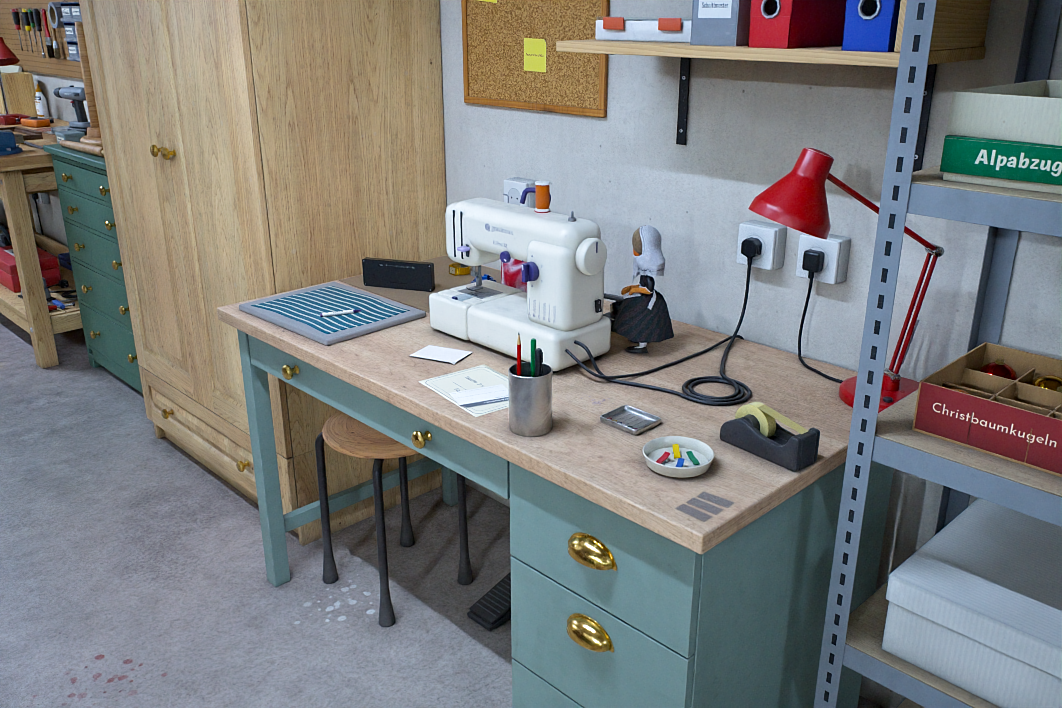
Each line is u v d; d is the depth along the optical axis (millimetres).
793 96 1803
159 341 2966
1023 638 1291
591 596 1497
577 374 1785
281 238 2319
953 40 1436
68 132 3891
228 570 2502
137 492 2903
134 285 3006
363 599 2378
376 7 2340
